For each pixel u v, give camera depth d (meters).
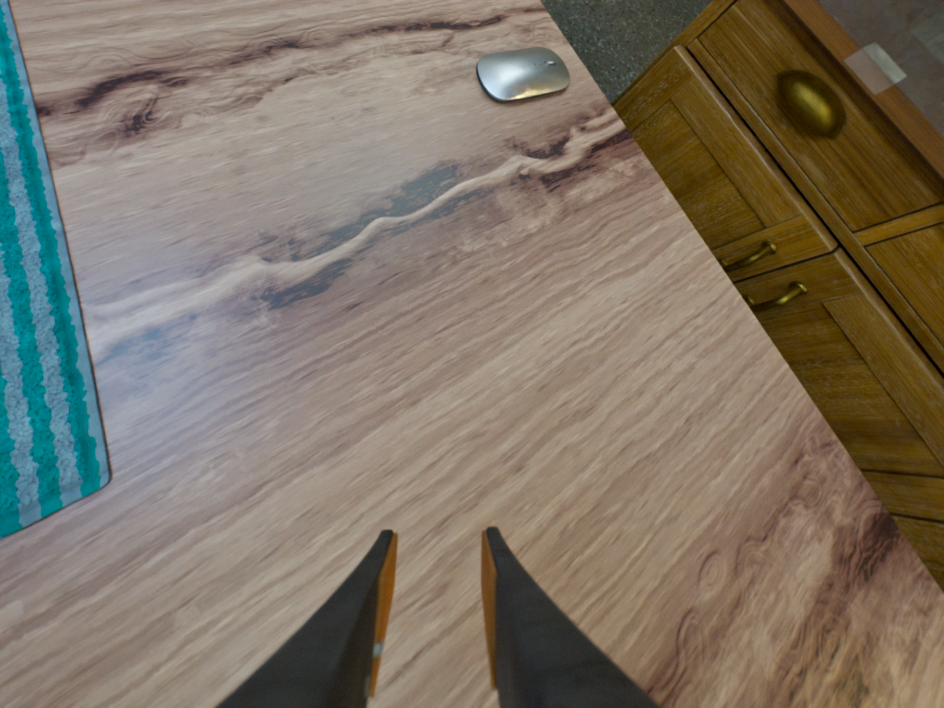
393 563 0.112
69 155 0.322
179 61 0.382
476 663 0.268
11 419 0.249
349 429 0.301
